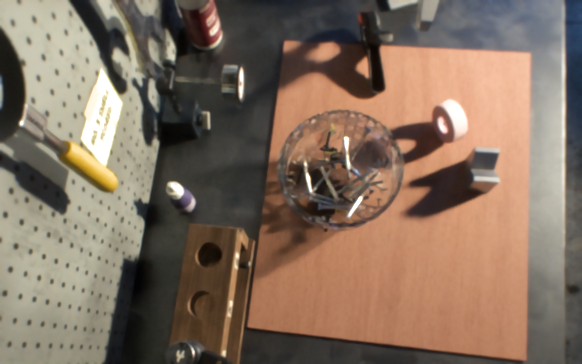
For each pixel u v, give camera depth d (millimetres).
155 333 793
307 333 767
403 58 855
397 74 849
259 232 814
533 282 755
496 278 758
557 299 746
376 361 751
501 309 747
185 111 814
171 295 805
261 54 887
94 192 626
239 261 794
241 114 865
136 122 737
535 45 841
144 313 802
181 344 572
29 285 505
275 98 865
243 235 745
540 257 762
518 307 746
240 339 767
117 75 658
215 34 868
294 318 774
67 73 536
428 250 778
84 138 584
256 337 777
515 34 849
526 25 851
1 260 457
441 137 807
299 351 766
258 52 889
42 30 484
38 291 523
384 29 875
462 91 831
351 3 893
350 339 759
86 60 573
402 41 866
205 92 881
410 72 848
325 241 797
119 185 699
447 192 795
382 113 836
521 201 781
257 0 913
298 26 893
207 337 666
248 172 839
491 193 788
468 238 776
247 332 780
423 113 829
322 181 798
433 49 853
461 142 811
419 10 717
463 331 746
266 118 858
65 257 571
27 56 464
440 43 859
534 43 842
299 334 771
